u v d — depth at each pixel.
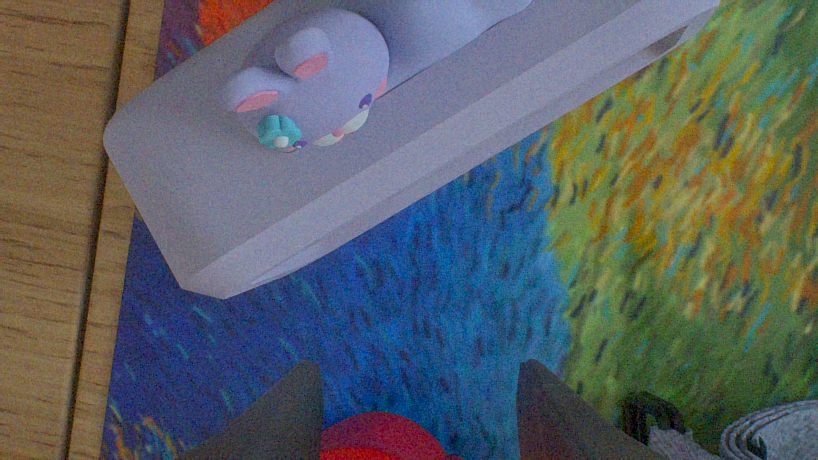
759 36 0.240
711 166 0.245
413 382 0.268
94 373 0.291
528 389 0.135
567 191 0.253
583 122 0.251
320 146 0.186
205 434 0.283
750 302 0.246
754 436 0.215
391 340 0.268
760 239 0.244
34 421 0.297
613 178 0.251
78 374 0.297
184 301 0.281
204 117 0.191
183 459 0.099
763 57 0.240
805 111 0.239
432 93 0.180
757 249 0.244
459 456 0.255
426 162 0.186
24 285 0.294
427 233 0.263
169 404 0.285
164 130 0.193
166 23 0.275
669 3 0.172
